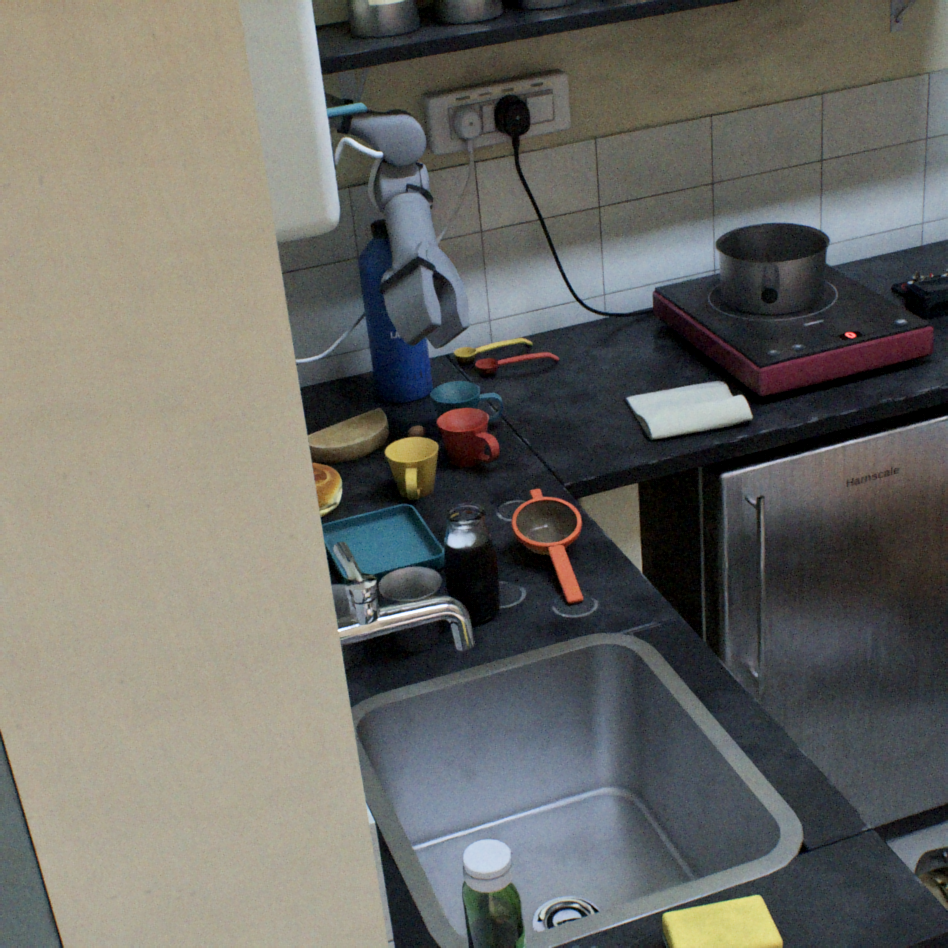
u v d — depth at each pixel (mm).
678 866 1739
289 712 1008
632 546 2231
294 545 958
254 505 937
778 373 2257
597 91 2444
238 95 832
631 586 1883
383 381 2380
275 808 1037
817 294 2409
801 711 2488
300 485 942
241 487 929
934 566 2453
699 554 2375
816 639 2434
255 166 851
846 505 2340
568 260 2539
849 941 1359
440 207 2427
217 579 950
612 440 2219
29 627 921
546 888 1728
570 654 1777
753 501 2252
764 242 2507
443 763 1775
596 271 2565
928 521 2409
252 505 937
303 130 1511
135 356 874
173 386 889
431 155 2397
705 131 2525
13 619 916
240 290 878
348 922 1099
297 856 1060
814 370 2275
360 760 1636
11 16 778
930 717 2593
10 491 882
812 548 2353
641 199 2537
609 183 2506
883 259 2719
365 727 1710
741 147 2559
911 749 2610
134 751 981
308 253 2386
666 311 2503
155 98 818
